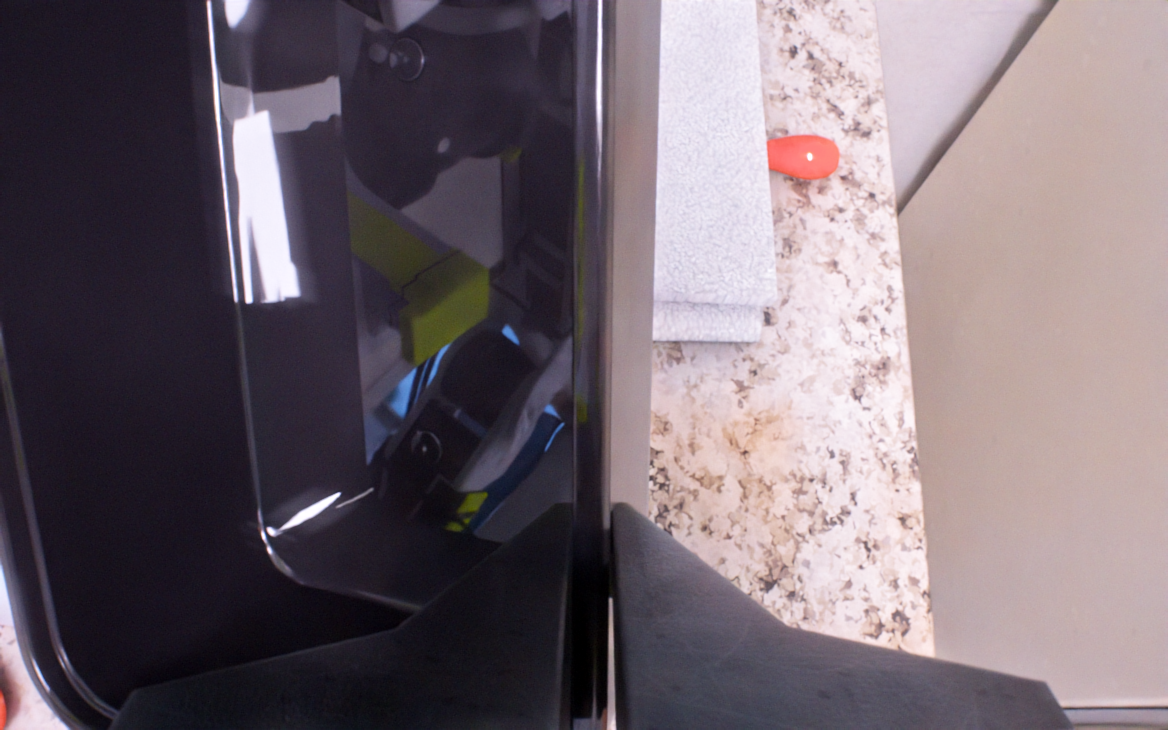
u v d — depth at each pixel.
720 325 0.426
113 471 0.166
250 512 0.194
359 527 0.184
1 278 0.143
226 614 0.184
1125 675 0.559
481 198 0.153
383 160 0.159
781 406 0.445
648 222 0.135
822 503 0.429
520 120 0.146
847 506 0.429
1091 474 0.613
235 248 0.179
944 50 0.813
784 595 0.412
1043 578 0.664
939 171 0.899
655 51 0.129
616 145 0.111
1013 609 0.703
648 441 0.149
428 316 0.164
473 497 0.170
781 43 0.526
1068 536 0.636
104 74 0.152
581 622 0.105
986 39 0.797
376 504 0.181
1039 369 0.690
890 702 0.075
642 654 0.083
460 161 0.153
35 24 0.142
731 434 0.437
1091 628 0.600
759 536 0.420
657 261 0.419
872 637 0.408
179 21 0.162
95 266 0.157
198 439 0.180
